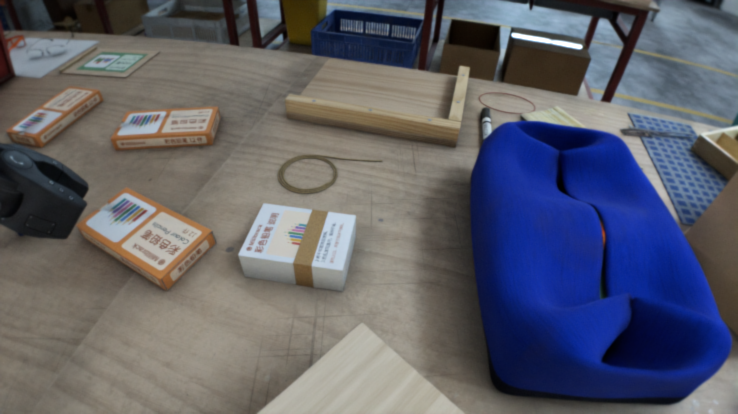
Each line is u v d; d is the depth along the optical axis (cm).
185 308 50.9
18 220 45.8
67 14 273.3
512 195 50.5
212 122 77.2
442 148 77.5
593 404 42.9
